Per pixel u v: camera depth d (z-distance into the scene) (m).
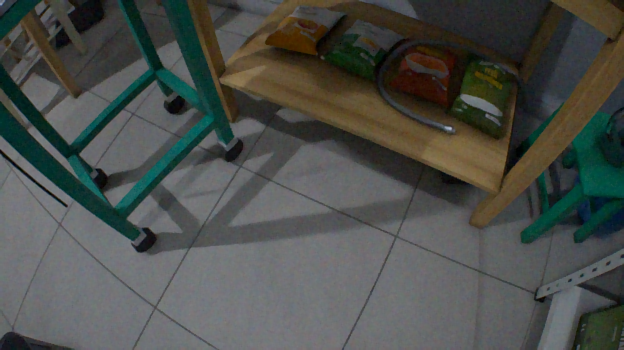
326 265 0.840
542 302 0.746
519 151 0.916
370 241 0.865
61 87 1.174
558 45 0.778
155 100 1.099
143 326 0.762
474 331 0.739
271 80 0.853
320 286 0.816
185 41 0.583
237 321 0.777
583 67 0.773
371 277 0.822
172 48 1.219
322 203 0.917
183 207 0.918
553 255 0.811
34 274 0.809
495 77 0.785
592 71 0.368
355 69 0.827
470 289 0.791
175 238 0.877
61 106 1.123
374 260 0.842
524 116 1.035
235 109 1.016
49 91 1.172
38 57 1.305
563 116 0.455
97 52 1.255
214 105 0.765
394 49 0.898
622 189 0.576
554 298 0.656
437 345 0.731
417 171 0.951
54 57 0.947
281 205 0.916
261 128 1.029
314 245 0.865
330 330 0.764
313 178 0.950
